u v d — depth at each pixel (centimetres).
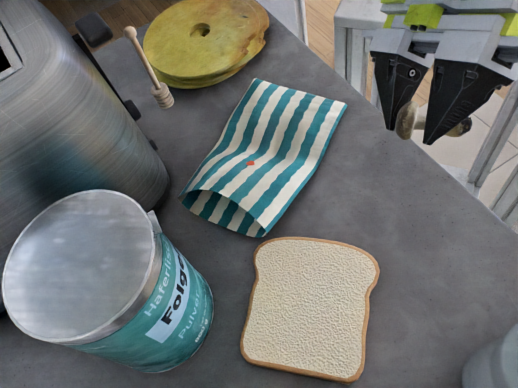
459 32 29.4
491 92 30.3
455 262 36.1
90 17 34.7
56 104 29.1
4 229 32.9
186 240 41.6
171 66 50.7
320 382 33.3
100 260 26.0
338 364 32.5
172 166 46.4
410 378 32.4
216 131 47.8
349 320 34.0
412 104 35.1
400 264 36.8
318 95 47.8
